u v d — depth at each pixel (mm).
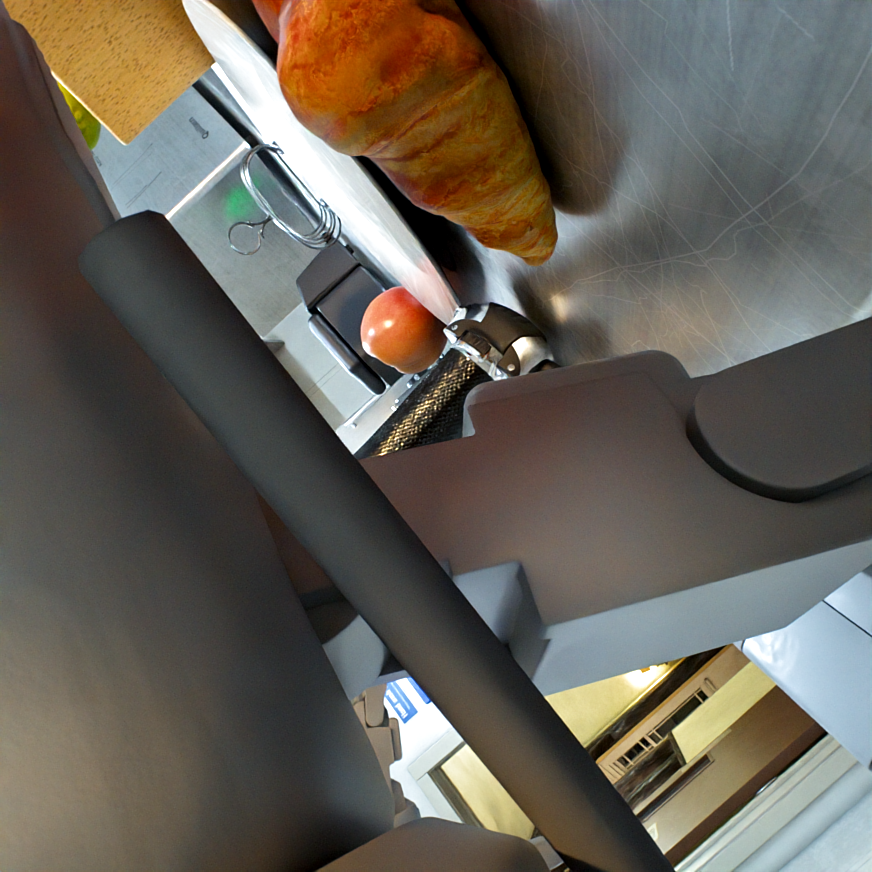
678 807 2784
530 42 134
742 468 55
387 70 140
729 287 142
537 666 56
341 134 156
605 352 262
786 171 101
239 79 452
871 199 91
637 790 4576
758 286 132
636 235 161
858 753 941
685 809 2698
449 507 53
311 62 142
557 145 160
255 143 888
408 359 572
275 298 1105
